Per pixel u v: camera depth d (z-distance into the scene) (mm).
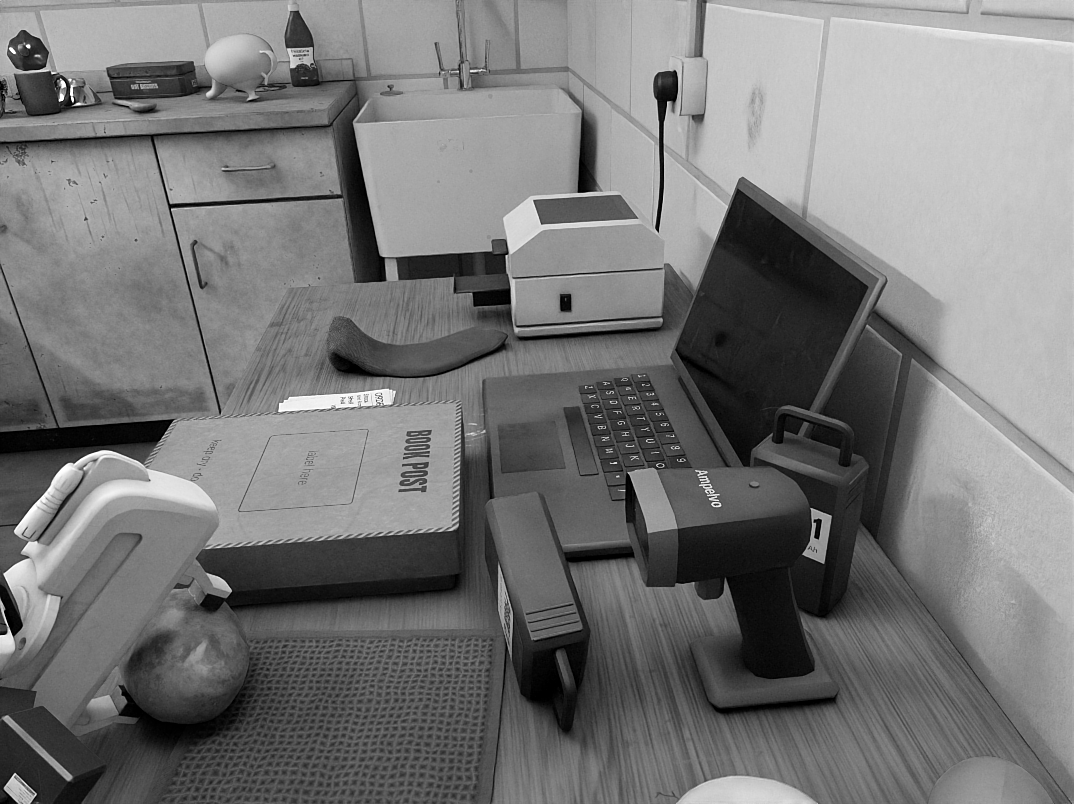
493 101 2403
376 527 597
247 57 1976
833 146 722
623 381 889
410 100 2382
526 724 509
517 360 988
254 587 600
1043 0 450
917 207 593
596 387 881
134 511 441
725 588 613
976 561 555
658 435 784
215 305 2127
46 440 2337
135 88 2199
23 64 2070
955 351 560
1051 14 445
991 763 408
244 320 2153
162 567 468
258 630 592
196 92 2296
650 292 1022
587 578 629
